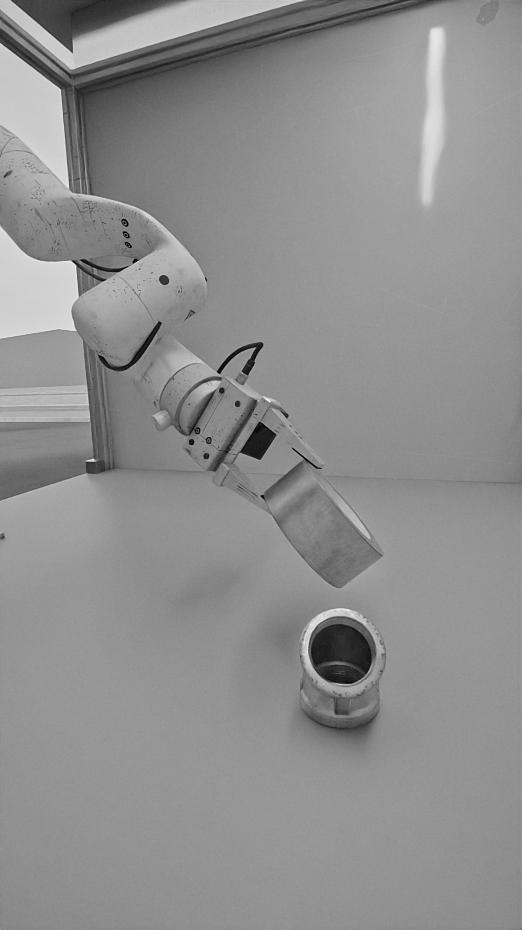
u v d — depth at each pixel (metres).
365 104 0.988
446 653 0.422
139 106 1.147
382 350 1.069
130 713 0.360
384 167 0.999
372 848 0.249
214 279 1.166
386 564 0.622
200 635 0.467
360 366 1.091
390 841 0.253
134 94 1.145
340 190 1.036
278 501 0.397
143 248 0.504
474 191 0.954
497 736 0.323
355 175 1.020
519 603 0.505
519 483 1.023
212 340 1.197
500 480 1.038
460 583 0.559
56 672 0.413
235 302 1.159
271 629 0.473
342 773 0.298
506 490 0.970
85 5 2.788
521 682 0.378
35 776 0.303
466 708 0.352
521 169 0.921
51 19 2.886
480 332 0.998
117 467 1.361
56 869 0.243
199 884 0.234
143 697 0.378
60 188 0.480
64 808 0.279
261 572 0.611
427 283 1.014
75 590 0.576
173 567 0.637
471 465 1.052
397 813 0.269
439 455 1.070
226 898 0.227
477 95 0.921
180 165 1.141
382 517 0.822
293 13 0.972
